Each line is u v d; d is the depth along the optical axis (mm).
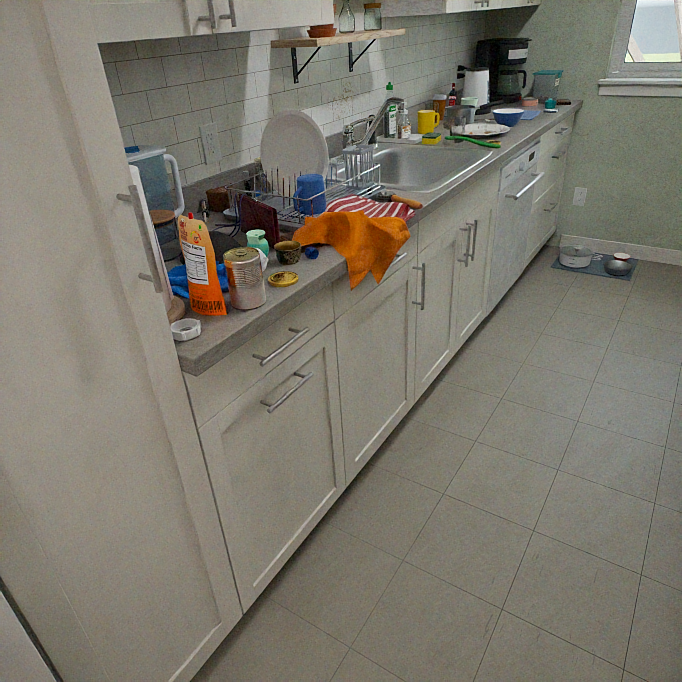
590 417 2154
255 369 1186
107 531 952
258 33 1754
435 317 2091
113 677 1057
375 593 1552
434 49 2804
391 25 2406
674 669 1342
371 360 1697
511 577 1574
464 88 2923
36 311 747
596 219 3447
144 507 1014
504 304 2996
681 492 1810
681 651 1378
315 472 1561
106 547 959
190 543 1156
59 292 768
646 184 3209
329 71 2112
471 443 2061
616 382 2340
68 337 797
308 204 1512
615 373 2396
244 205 1450
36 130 690
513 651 1396
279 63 1868
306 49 1968
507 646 1408
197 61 1580
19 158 681
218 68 1651
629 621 1448
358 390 1670
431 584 1568
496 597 1524
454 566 1614
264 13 1329
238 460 1229
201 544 1176
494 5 2518
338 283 1396
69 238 761
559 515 1754
